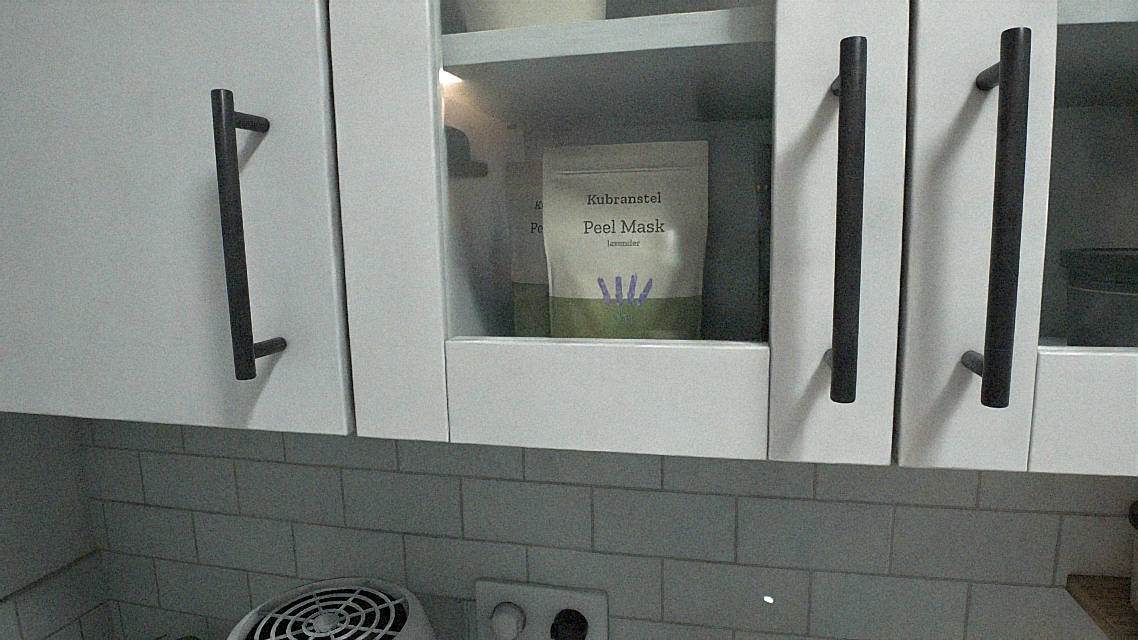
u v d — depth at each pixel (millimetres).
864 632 653
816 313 320
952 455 315
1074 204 552
